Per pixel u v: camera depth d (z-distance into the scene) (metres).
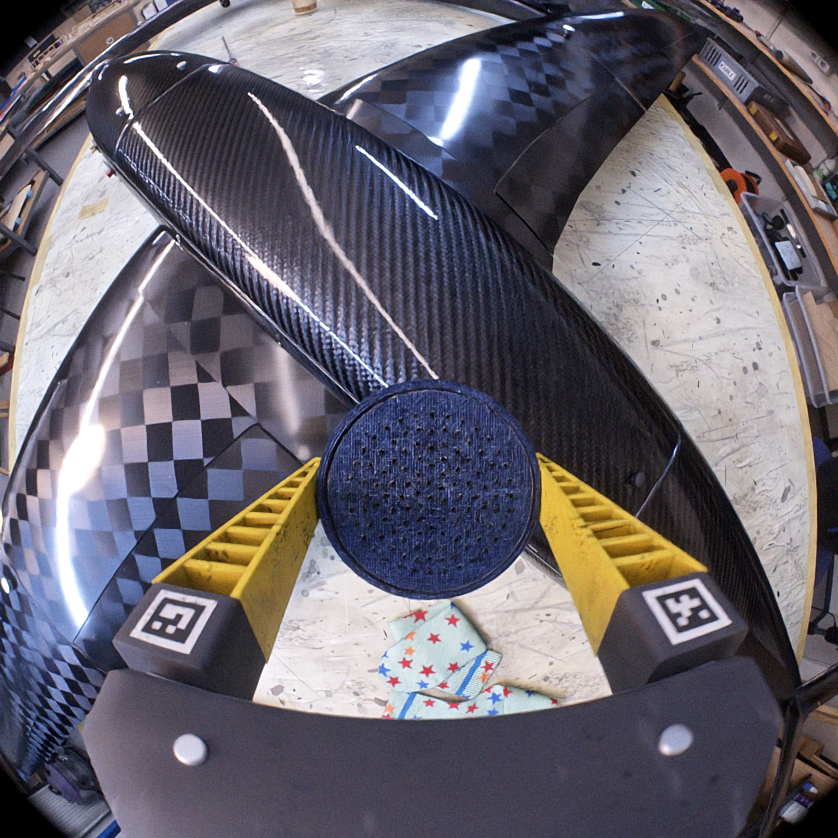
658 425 0.210
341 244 0.191
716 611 0.060
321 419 0.254
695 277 0.403
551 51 0.288
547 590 0.348
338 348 0.198
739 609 0.210
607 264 0.399
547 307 0.204
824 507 0.631
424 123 0.262
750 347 0.392
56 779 0.501
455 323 0.195
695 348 0.388
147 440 0.228
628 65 0.311
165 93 0.180
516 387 0.197
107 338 0.226
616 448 0.202
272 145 0.189
